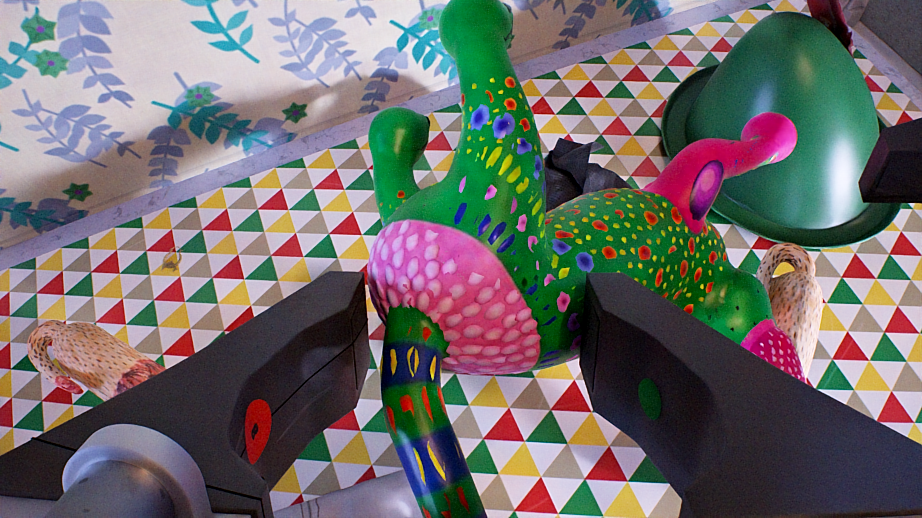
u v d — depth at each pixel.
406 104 0.644
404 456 0.121
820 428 0.083
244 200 0.593
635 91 0.632
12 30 0.418
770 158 0.198
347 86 0.598
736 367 0.099
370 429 0.472
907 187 0.174
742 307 0.174
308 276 0.545
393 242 0.134
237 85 0.544
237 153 0.613
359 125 0.633
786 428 0.083
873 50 0.646
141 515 0.060
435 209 0.134
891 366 0.467
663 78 0.639
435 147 0.610
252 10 0.489
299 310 0.123
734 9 0.691
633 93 0.630
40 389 0.505
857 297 0.499
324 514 0.424
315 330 0.118
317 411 0.123
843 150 0.490
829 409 0.087
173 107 0.535
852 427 0.083
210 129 0.573
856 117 0.484
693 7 0.694
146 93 0.512
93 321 0.536
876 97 0.610
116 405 0.090
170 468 0.064
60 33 0.436
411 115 0.187
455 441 0.123
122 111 0.516
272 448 0.108
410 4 0.545
